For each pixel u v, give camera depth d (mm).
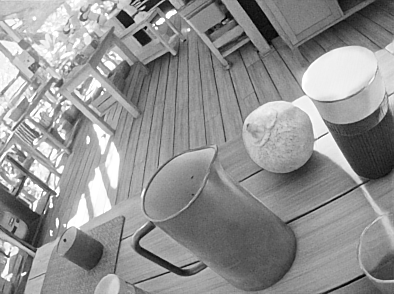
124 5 3595
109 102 3263
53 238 2737
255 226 358
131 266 614
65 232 713
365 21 1867
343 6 1812
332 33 2035
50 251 898
